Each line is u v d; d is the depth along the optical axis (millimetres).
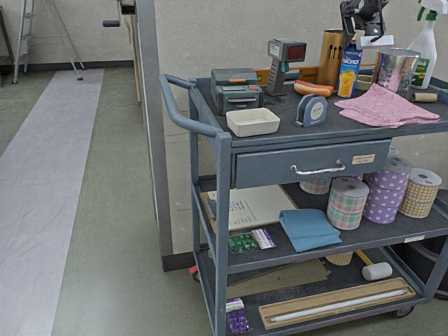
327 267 1407
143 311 1384
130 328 1318
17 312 1370
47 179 2226
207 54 1126
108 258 1632
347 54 972
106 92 3785
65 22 4304
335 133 790
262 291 1293
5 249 1673
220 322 1035
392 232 1076
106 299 1431
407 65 940
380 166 871
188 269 1580
